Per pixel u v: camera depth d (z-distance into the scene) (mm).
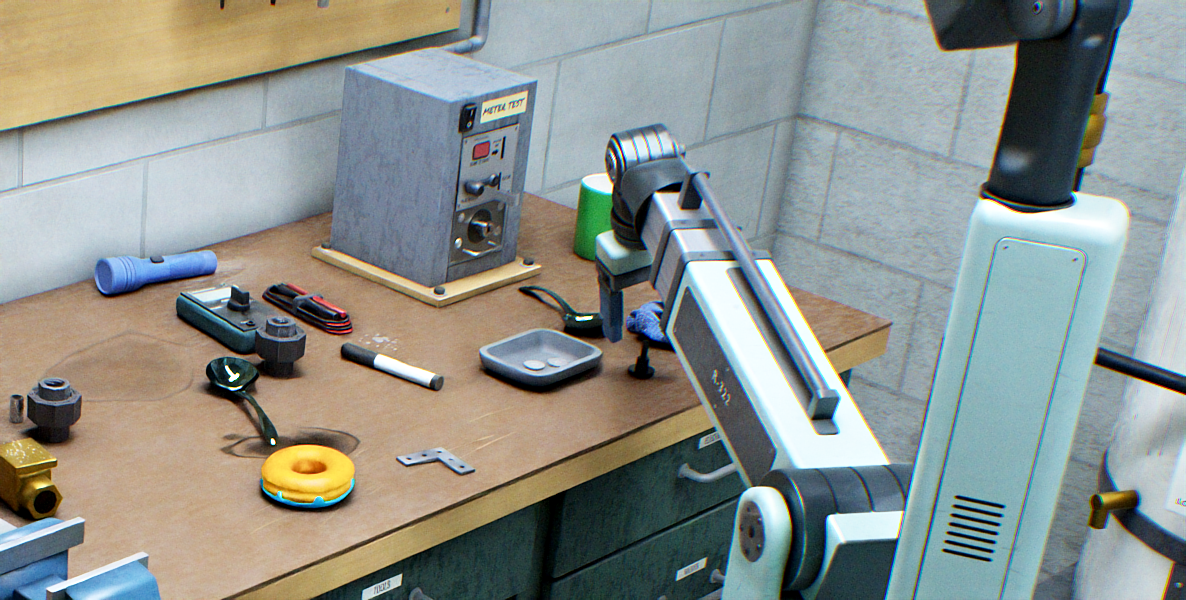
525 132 2931
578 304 2936
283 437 2541
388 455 2516
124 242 2944
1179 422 2968
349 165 2957
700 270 2338
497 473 2491
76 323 2791
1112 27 1717
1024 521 1864
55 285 2889
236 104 2988
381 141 2906
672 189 2465
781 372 2231
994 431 1841
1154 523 3028
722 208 2368
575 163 3549
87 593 1974
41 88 2723
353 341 2790
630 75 3559
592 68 3485
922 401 3927
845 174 3905
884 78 3801
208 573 2259
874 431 4012
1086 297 1771
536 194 3510
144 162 2914
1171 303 2977
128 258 2871
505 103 2880
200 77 2896
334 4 3013
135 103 2865
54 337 2750
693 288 2334
